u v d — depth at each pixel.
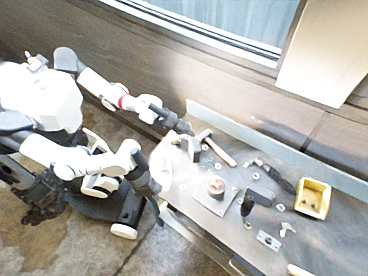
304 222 1.101
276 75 1.126
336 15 0.842
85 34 1.911
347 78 0.951
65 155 0.993
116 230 1.814
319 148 1.275
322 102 1.073
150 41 1.492
